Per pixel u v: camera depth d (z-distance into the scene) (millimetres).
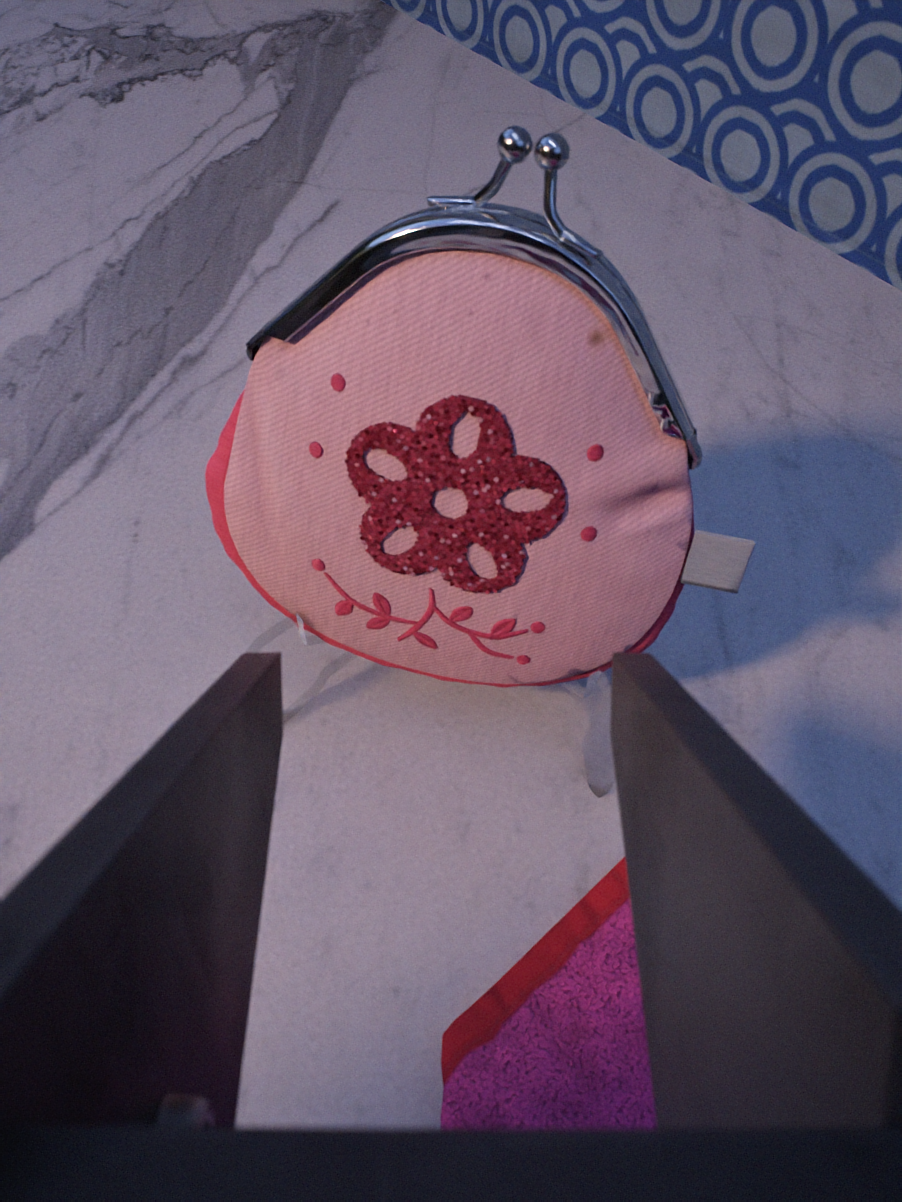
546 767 226
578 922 201
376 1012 191
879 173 341
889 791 225
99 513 273
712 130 389
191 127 420
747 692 241
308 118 428
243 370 315
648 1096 180
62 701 234
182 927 71
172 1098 66
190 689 237
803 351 331
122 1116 57
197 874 75
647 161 412
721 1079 67
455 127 426
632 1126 176
